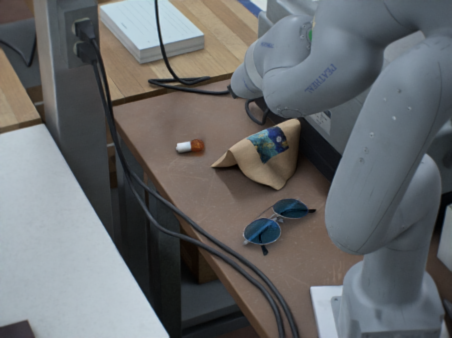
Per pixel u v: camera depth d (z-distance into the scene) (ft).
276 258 4.537
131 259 6.750
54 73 5.186
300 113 3.646
